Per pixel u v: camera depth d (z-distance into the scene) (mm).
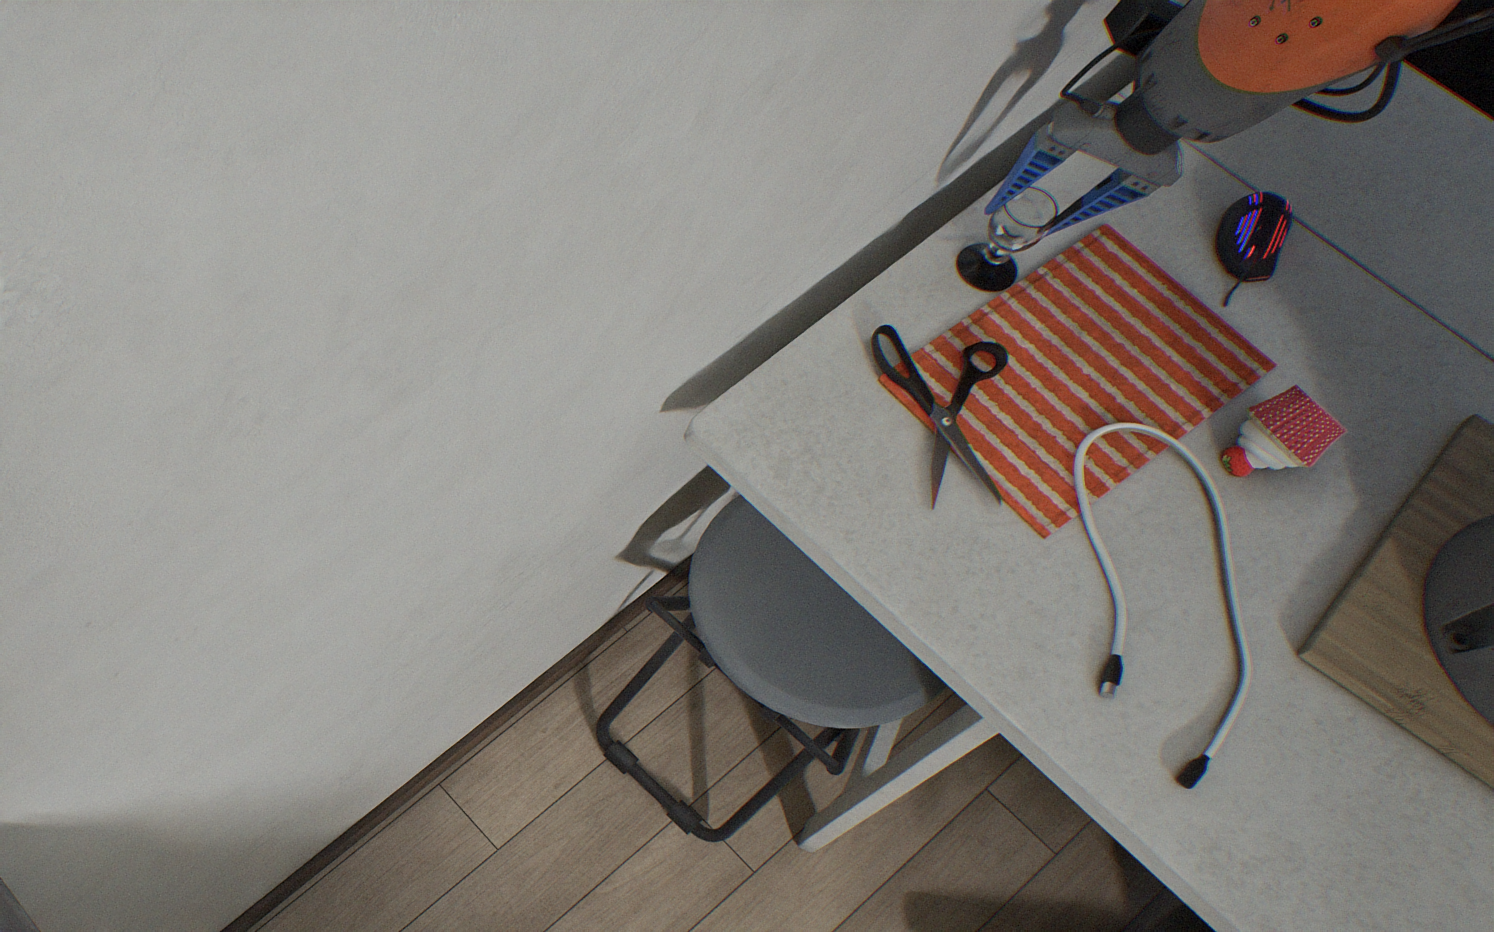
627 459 1203
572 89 621
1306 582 1045
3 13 372
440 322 718
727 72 720
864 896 1692
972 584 1044
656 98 687
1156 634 1027
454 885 1695
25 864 940
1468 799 976
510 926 1675
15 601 637
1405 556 1039
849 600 1359
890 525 1064
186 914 1416
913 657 1331
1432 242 1176
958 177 1227
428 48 520
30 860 941
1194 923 1206
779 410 1107
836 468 1085
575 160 679
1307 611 1035
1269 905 945
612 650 1824
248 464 693
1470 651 981
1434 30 797
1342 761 987
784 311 1176
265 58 460
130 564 690
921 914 1683
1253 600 1039
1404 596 1025
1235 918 942
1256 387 1116
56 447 559
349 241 591
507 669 1571
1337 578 1047
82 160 438
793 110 827
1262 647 1023
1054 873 1704
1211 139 939
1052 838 1723
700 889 1694
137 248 493
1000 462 1084
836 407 1108
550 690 1801
